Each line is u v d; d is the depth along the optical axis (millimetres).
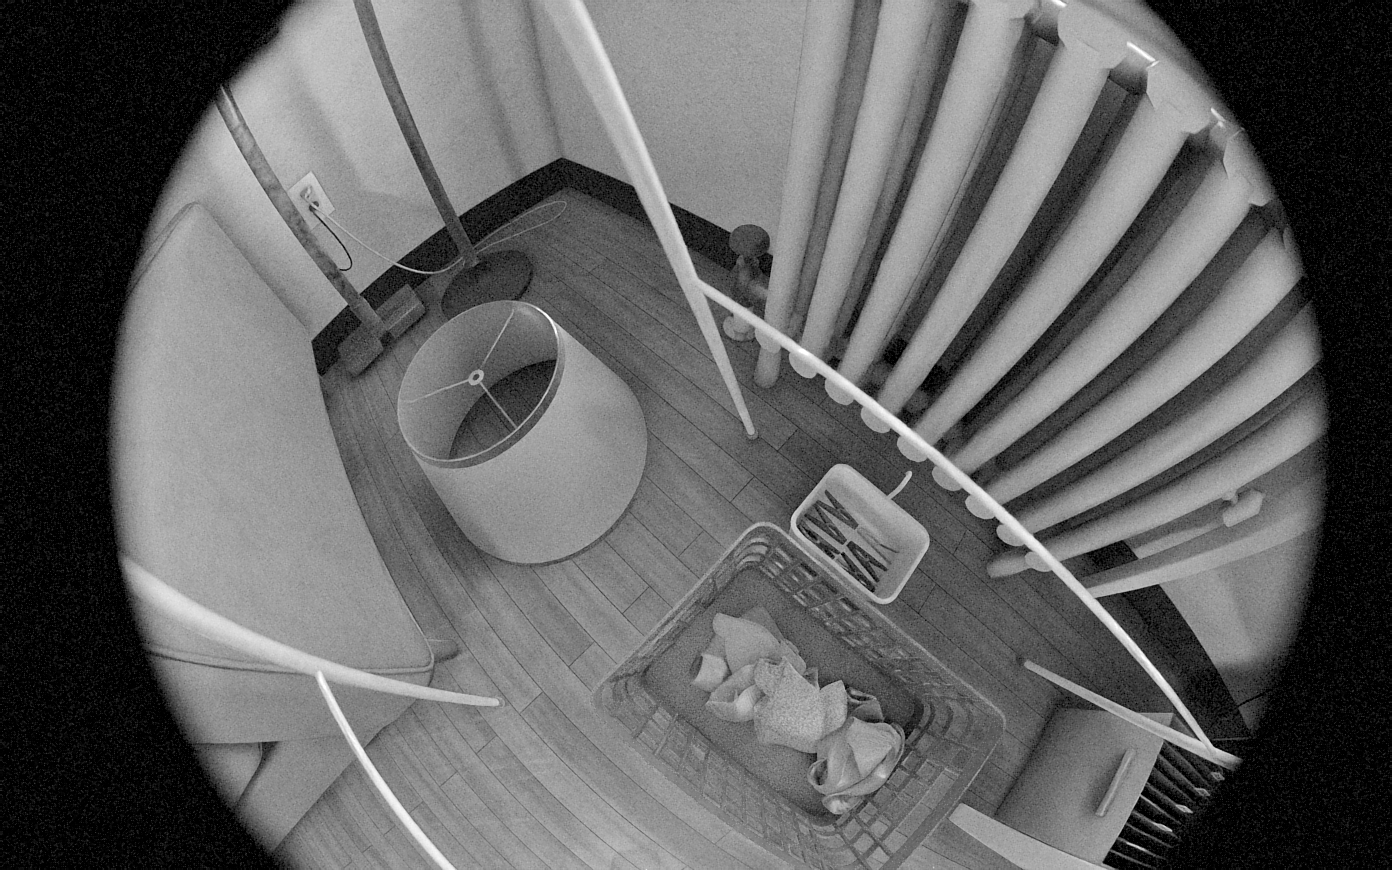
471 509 442
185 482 122
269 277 456
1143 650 456
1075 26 85
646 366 708
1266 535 159
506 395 681
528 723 453
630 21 441
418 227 723
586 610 531
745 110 489
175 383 136
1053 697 450
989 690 470
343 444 631
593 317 758
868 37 225
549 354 685
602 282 802
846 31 203
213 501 152
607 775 428
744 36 379
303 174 398
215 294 237
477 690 466
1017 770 401
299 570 230
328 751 235
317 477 355
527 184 886
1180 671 412
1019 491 403
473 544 564
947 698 379
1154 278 158
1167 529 375
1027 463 377
